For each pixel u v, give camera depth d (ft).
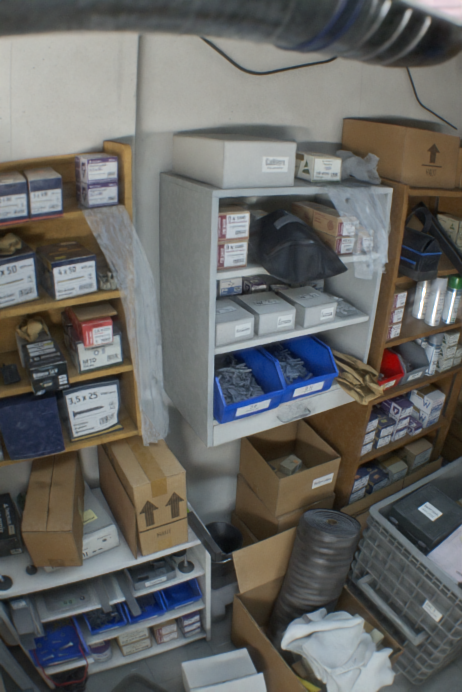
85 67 3.640
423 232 5.214
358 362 5.451
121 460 4.548
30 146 3.723
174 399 5.497
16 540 4.402
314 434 6.740
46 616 4.500
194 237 4.203
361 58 2.120
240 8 1.562
